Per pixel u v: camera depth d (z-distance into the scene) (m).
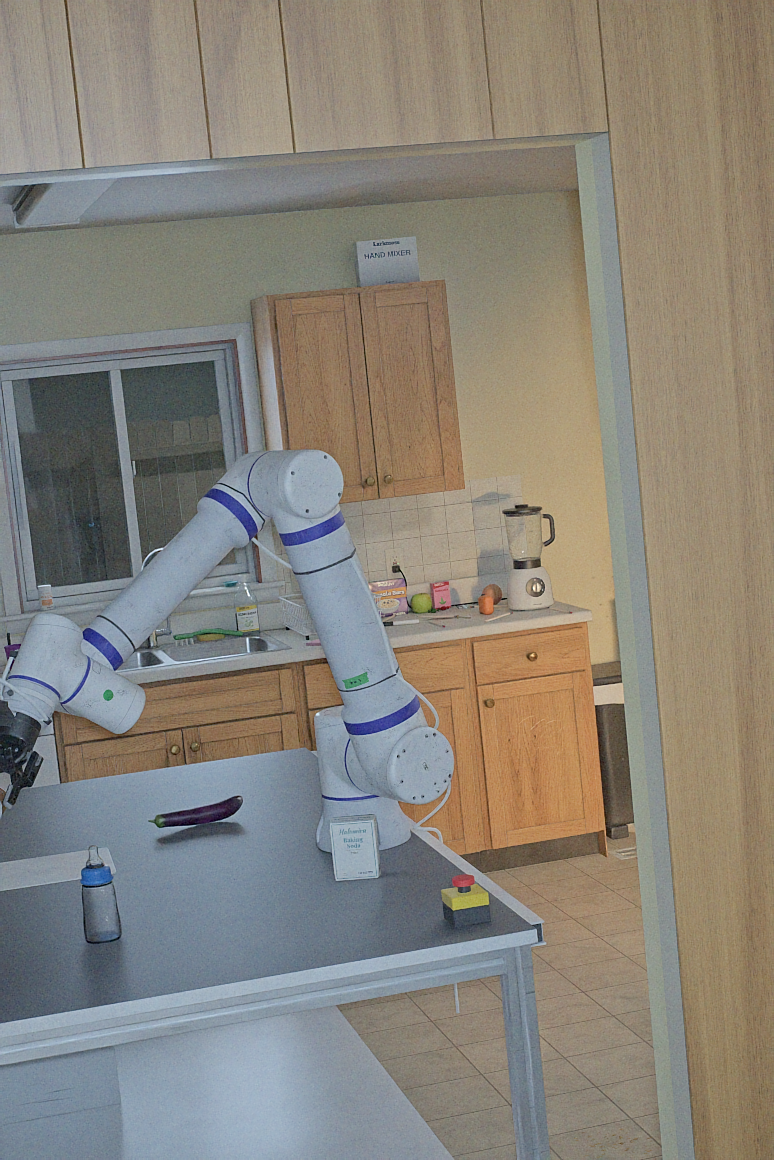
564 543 7.379
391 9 2.302
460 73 2.331
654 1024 2.627
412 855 3.881
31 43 2.194
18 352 6.764
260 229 6.966
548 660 6.750
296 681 6.533
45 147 2.208
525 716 6.752
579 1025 5.204
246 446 7.019
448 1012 5.416
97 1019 3.113
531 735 6.764
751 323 2.460
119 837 4.295
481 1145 4.468
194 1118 4.190
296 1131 4.061
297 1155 3.934
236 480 3.762
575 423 7.350
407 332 6.812
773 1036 2.554
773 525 2.492
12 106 2.194
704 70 2.415
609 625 7.456
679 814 2.490
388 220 7.090
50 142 2.209
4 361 6.764
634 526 2.473
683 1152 2.580
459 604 7.236
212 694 6.448
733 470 2.470
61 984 3.249
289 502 3.623
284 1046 4.591
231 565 7.145
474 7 2.329
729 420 2.463
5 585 6.818
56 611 6.858
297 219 6.999
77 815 4.566
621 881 6.568
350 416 6.782
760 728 2.511
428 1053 5.107
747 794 2.514
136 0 2.221
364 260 6.913
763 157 2.446
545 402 7.311
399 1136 3.980
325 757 3.964
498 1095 4.764
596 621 7.440
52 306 6.792
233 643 6.911
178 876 3.898
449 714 6.676
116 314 6.854
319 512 3.651
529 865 6.896
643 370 2.426
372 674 3.753
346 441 6.786
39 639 3.404
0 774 6.267
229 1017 3.180
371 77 2.302
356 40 2.294
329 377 6.750
